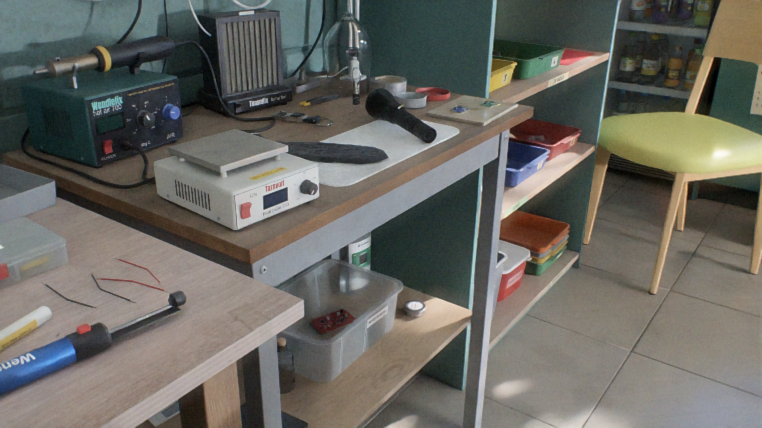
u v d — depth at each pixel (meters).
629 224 2.570
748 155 1.946
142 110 0.943
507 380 1.701
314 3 1.450
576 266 2.241
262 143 0.810
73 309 0.593
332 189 0.857
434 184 1.069
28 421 0.463
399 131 1.080
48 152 0.950
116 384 0.500
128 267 0.664
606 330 1.911
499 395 1.647
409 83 1.454
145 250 0.697
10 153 0.966
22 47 0.973
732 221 2.608
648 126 2.124
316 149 0.967
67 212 0.781
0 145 0.982
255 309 0.597
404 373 1.239
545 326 1.926
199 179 0.747
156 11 1.139
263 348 0.810
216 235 0.732
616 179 3.006
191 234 0.753
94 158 0.899
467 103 1.231
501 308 1.898
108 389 0.495
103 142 0.900
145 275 0.650
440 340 1.336
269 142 0.814
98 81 0.947
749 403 1.633
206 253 0.807
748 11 2.162
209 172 0.766
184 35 1.198
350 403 1.161
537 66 1.636
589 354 1.806
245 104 1.156
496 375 1.719
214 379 0.654
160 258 0.682
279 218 0.774
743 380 1.713
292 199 0.781
